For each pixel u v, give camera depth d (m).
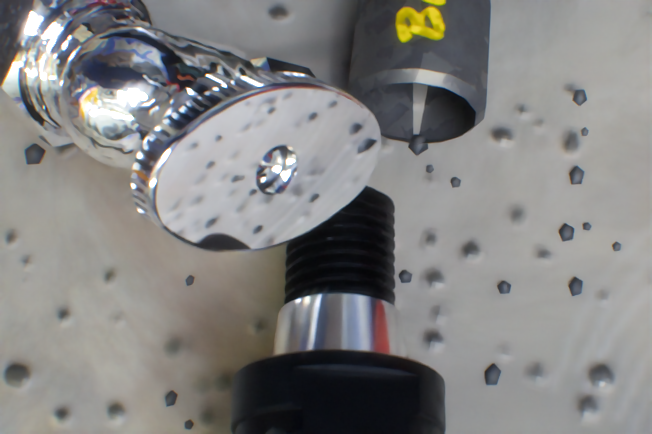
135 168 0.123
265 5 0.188
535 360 0.162
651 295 0.166
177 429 0.160
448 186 0.174
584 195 0.172
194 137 0.123
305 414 0.132
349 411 0.133
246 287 0.168
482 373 0.162
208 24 0.187
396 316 0.147
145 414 0.161
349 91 0.165
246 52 0.184
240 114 0.126
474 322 0.165
